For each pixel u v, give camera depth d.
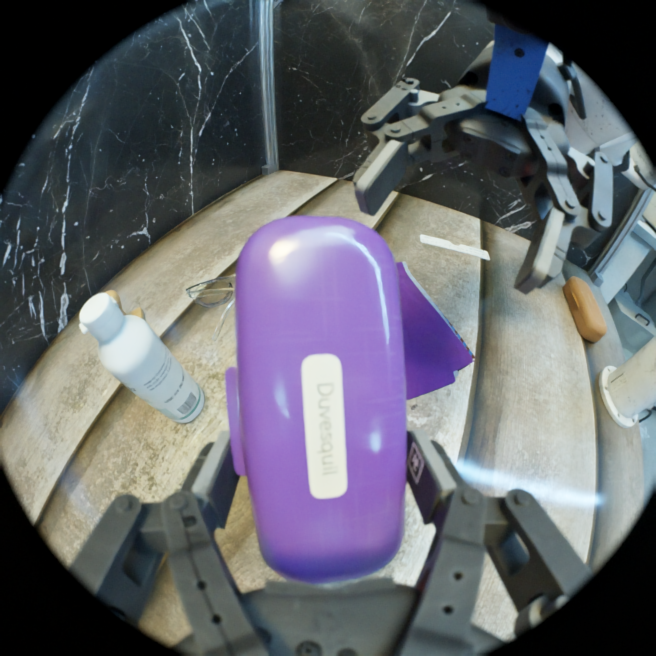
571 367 0.320
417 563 0.179
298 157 0.689
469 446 0.254
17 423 0.202
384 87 0.448
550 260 0.076
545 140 0.077
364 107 0.507
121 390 0.272
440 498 0.071
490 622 0.123
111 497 0.188
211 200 0.588
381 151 0.110
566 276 0.483
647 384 0.199
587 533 0.162
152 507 0.058
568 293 0.417
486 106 0.090
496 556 0.055
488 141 0.094
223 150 0.538
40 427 0.212
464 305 0.391
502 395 0.293
